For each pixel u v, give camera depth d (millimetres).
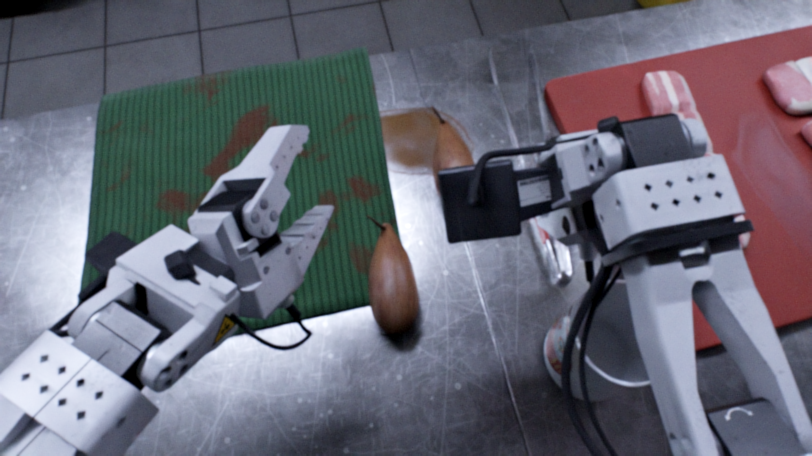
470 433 434
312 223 348
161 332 237
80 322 237
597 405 443
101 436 209
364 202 517
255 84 577
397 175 533
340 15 1773
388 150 545
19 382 214
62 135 551
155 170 531
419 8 1788
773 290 470
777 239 490
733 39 610
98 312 241
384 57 596
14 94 1633
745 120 545
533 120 562
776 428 215
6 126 555
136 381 237
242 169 314
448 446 430
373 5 1793
